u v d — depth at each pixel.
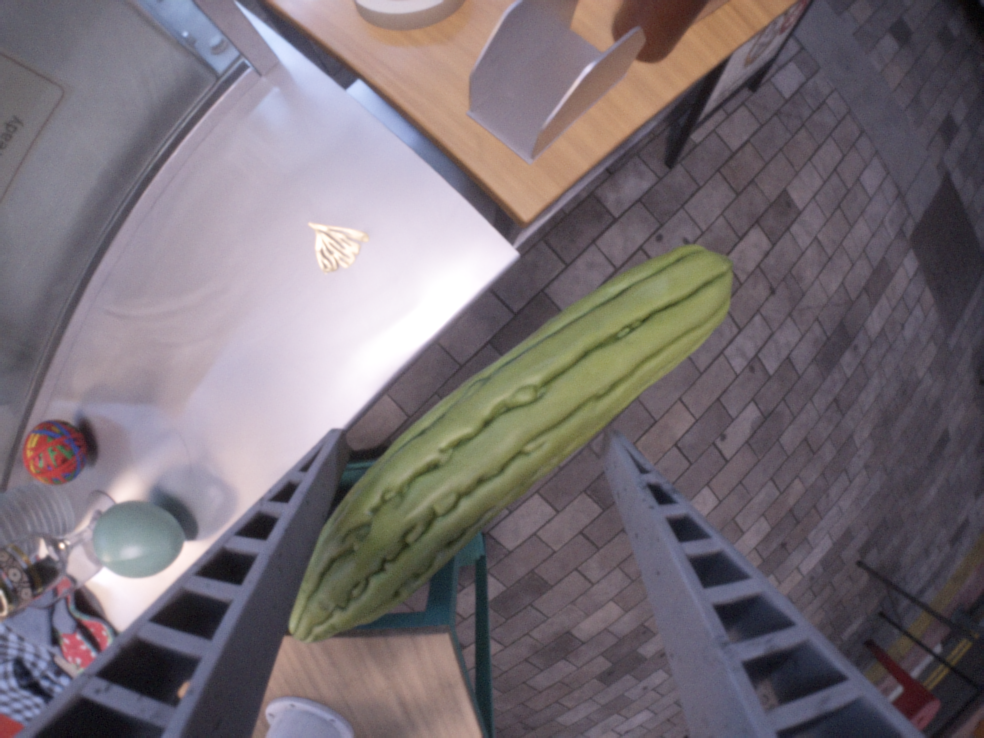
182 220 0.204
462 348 1.070
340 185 0.206
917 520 1.231
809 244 1.049
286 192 0.205
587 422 0.096
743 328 1.082
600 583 1.180
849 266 1.059
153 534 0.192
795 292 1.066
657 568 0.069
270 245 0.209
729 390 1.105
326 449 0.098
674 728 1.331
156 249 0.206
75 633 0.230
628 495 0.089
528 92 0.280
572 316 0.106
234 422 0.222
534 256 1.043
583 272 1.049
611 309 0.100
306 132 0.200
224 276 0.210
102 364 0.215
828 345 1.094
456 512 0.091
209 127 0.193
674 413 1.109
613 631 1.215
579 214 1.029
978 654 1.486
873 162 1.004
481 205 0.715
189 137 0.185
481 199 0.713
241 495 0.229
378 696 0.362
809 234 1.042
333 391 0.221
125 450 0.224
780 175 1.014
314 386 0.220
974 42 0.899
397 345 0.219
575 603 1.189
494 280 0.217
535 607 1.191
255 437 0.224
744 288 1.064
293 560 0.071
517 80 0.278
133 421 0.221
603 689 1.264
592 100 0.270
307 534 0.079
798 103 0.976
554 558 1.163
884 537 1.227
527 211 0.296
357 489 0.102
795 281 1.064
